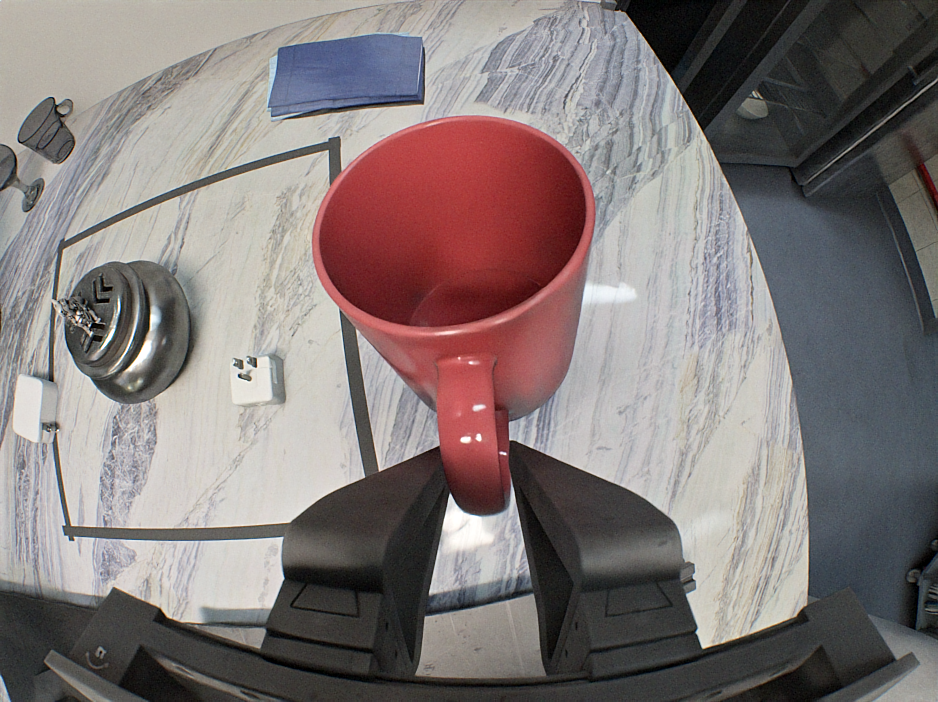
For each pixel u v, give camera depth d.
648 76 0.459
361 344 0.358
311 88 0.391
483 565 0.331
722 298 0.400
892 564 1.105
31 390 0.280
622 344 0.378
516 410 0.171
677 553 0.064
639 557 0.064
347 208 0.134
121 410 0.321
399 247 0.173
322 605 0.060
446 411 0.106
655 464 0.360
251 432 0.334
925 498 1.190
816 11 0.469
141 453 0.316
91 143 0.374
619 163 0.419
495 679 0.052
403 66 0.405
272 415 0.339
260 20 0.406
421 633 0.093
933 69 0.479
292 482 0.330
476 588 0.326
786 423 0.381
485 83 0.426
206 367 0.340
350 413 0.346
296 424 0.340
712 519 0.354
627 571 0.063
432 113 0.411
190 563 0.302
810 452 1.164
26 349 0.314
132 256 0.352
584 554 0.065
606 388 0.369
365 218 0.146
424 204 0.164
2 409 0.293
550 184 0.137
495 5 0.464
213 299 0.353
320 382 0.349
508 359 0.120
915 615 1.054
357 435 0.343
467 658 0.279
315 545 0.066
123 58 0.344
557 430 0.359
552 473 0.103
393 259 0.174
